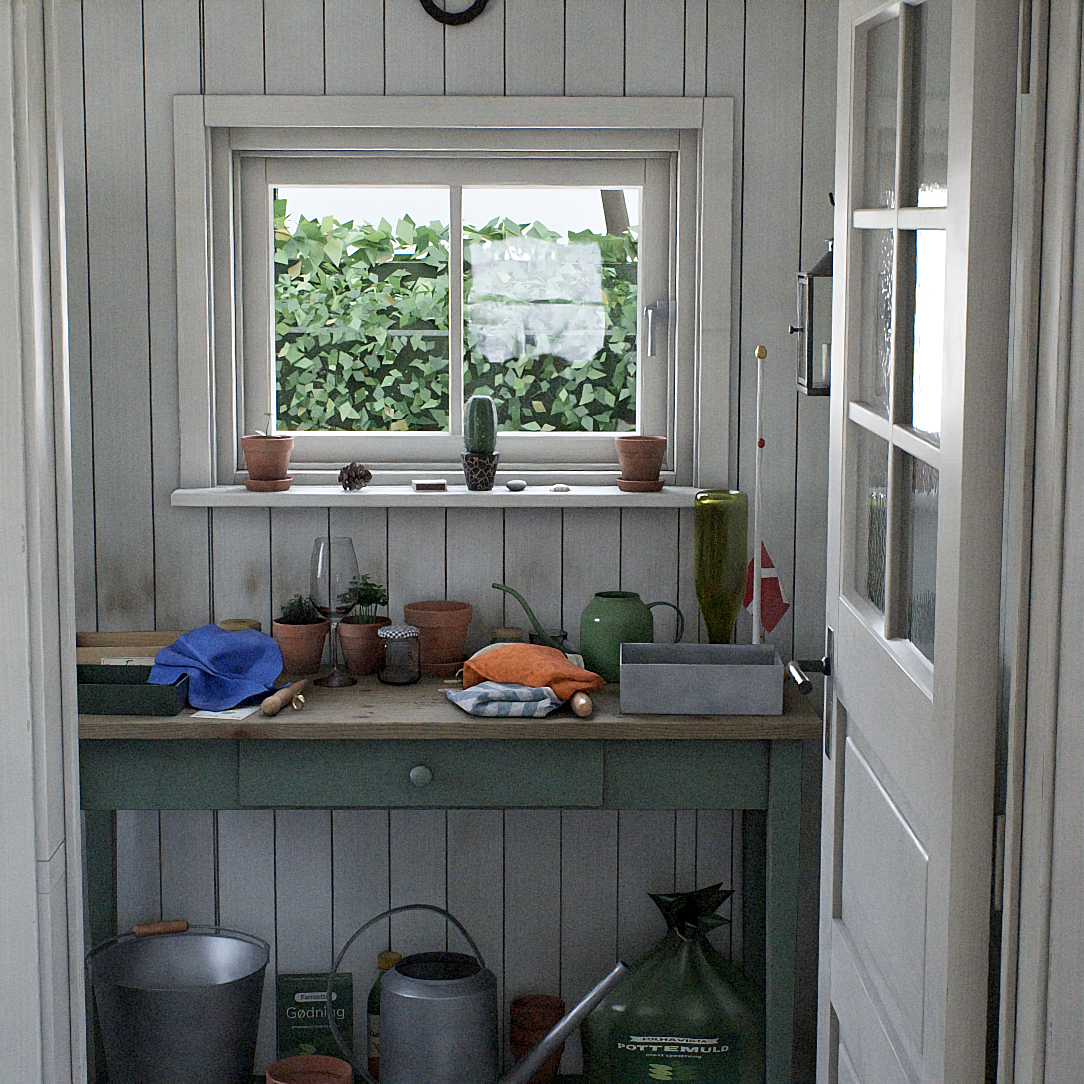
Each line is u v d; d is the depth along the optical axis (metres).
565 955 3.797
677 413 3.705
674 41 3.591
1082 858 1.977
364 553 3.698
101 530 3.686
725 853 3.777
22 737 1.948
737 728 3.289
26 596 1.932
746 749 3.335
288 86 3.592
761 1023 3.548
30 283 1.906
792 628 3.735
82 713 3.323
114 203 3.613
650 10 3.584
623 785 3.339
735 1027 3.514
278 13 3.576
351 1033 3.664
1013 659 2.049
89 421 3.661
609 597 3.644
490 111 3.591
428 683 3.555
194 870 3.767
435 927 3.787
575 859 3.774
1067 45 1.894
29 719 1.946
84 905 3.773
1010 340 2.542
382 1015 3.488
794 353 3.663
